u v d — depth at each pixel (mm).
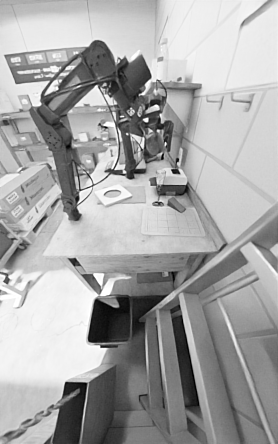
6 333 930
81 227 612
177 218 653
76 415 385
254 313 357
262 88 305
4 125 2563
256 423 317
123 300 856
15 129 2718
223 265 267
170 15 1034
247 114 360
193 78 691
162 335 528
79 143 2672
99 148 3156
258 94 317
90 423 330
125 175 1017
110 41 1944
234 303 443
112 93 318
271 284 164
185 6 707
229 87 421
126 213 689
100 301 847
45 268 1358
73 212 614
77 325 997
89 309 1084
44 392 716
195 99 689
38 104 2208
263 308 330
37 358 837
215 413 226
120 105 348
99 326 827
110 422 525
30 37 1832
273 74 271
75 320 1022
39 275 1299
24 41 1855
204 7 512
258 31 290
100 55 262
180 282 859
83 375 423
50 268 1360
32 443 288
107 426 478
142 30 1869
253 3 283
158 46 1661
